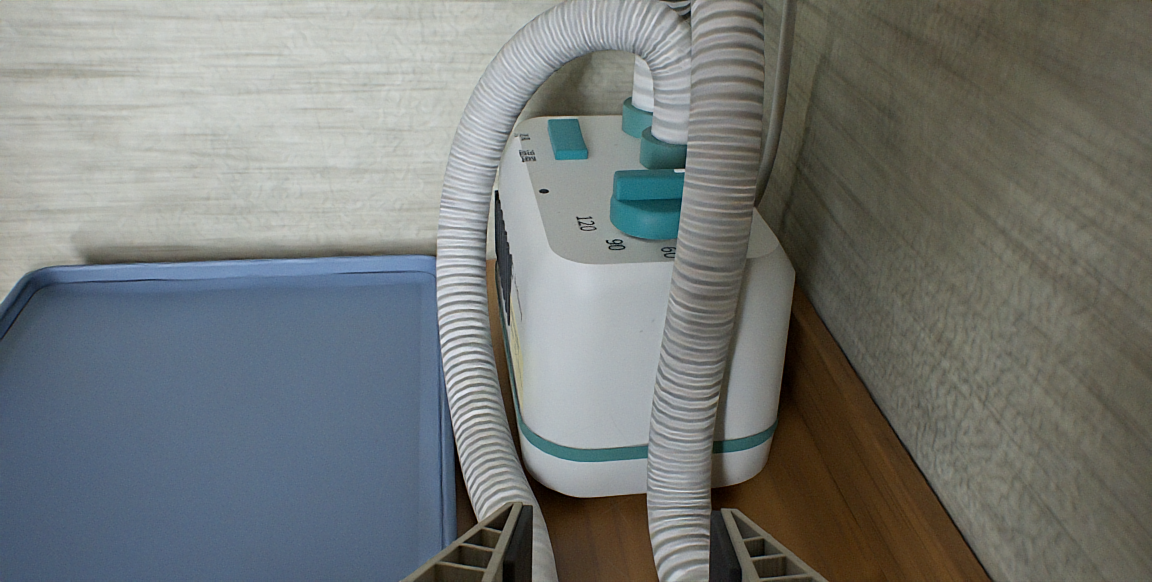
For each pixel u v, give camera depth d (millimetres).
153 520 362
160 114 500
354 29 490
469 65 506
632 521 376
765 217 517
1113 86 242
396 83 506
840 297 418
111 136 503
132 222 528
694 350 315
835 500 391
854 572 357
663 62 383
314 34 489
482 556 156
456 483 391
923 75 339
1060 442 268
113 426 410
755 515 382
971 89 308
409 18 490
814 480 401
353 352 464
